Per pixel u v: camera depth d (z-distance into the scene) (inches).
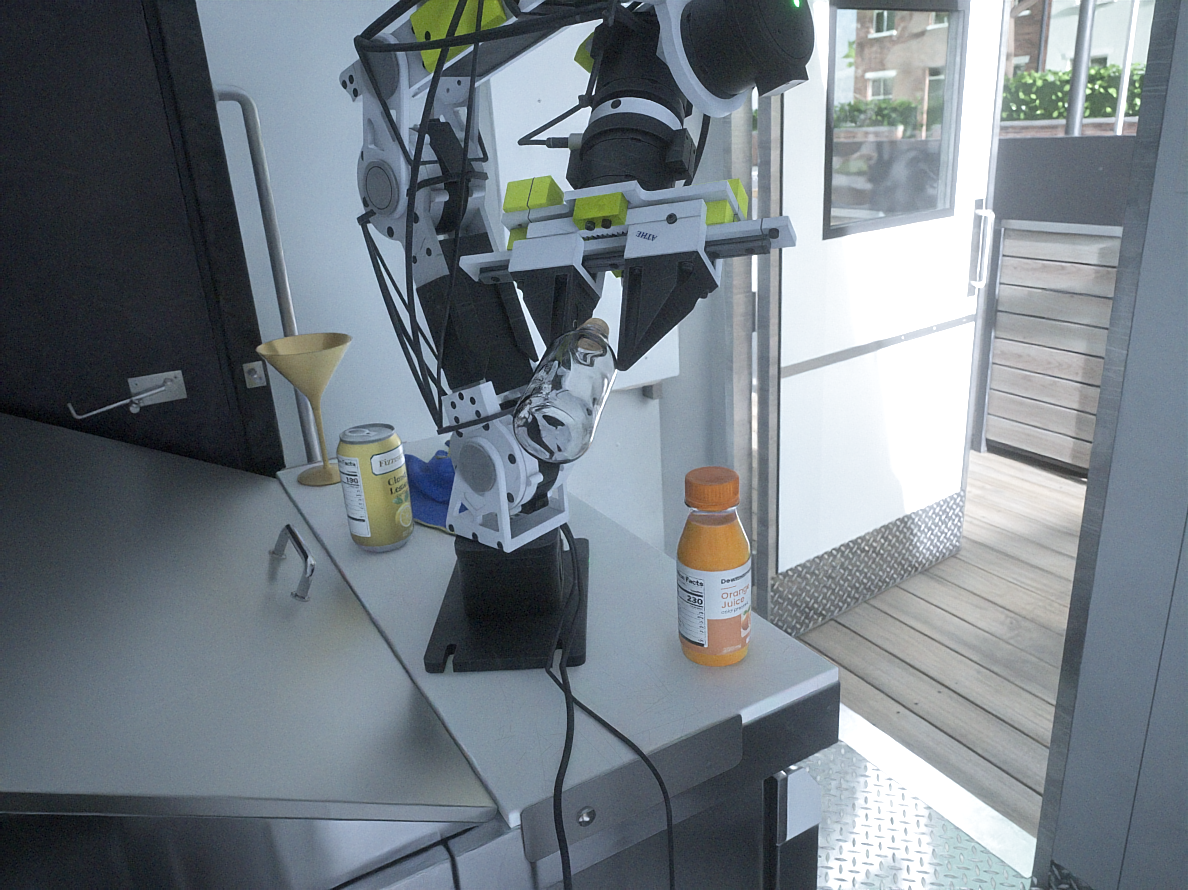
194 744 19.88
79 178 38.90
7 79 36.73
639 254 18.87
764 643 28.04
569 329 19.40
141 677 21.77
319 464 46.10
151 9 38.79
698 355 88.38
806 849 28.55
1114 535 55.22
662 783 22.62
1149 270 49.86
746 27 18.18
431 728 24.95
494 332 27.70
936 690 88.70
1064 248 127.27
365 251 74.53
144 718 20.13
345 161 71.78
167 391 42.42
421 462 42.82
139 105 39.27
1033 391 136.71
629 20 19.83
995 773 77.28
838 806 74.73
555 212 20.30
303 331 73.78
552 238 20.06
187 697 21.68
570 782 22.64
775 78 18.98
